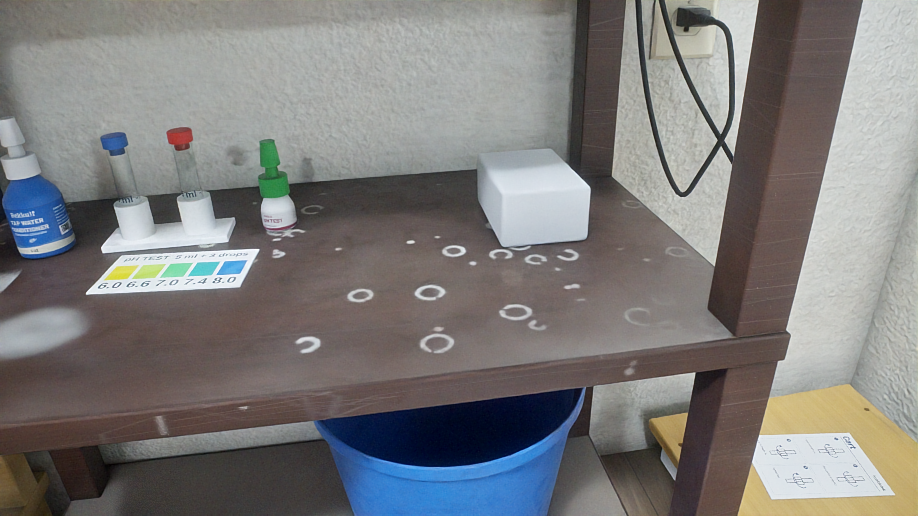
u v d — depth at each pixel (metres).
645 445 0.886
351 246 0.494
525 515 0.516
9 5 0.525
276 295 0.427
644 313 0.394
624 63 0.636
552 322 0.387
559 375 0.353
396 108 0.620
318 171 0.636
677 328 0.377
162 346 0.374
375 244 0.496
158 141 0.597
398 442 0.681
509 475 0.468
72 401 0.328
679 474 0.456
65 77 0.558
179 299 0.425
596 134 0.601
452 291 0.425
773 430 0.766
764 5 0.309
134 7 0.542
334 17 0.573
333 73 0.595
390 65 0.601
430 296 0.420
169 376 0.347
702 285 0.424
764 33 0.312
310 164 0.631
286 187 0.514
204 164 0.614
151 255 0.486
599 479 0.712
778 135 0.312
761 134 0.323
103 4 0.537
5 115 0.563
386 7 0.577
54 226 0.485
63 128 0.577
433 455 0.708
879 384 0.845
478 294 0.421
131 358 0.363
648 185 0.702
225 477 0.728
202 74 0.577
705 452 0.415
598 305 0.404
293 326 0.391
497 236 0.493
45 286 0.447
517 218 0.472
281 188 0.510
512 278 0.440
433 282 0.437
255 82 0.588
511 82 0.626
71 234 0.503
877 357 0.845
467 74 0.616
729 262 0.366
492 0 0.589
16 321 0.404
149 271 0.461
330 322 0.394
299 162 0.628
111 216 0.565
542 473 0.499
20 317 0.408
